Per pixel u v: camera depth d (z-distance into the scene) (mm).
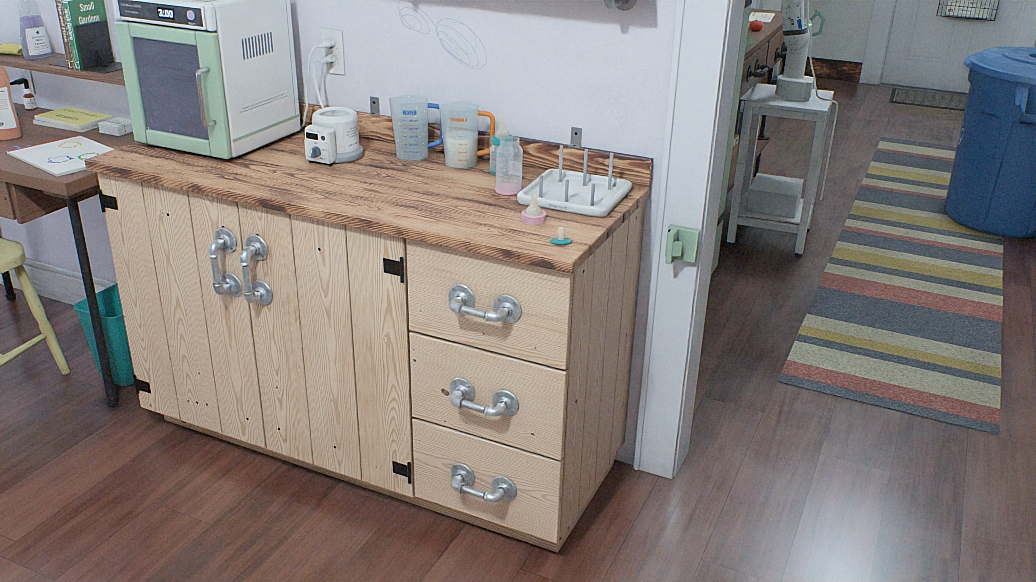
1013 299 3603
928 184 4762
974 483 2573
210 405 2551
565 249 1906
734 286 3657
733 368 3098
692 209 2222
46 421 2749
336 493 2480
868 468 2624
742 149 3813
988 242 4097
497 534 2349
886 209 4433
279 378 2388
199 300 2401
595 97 2231
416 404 2217
